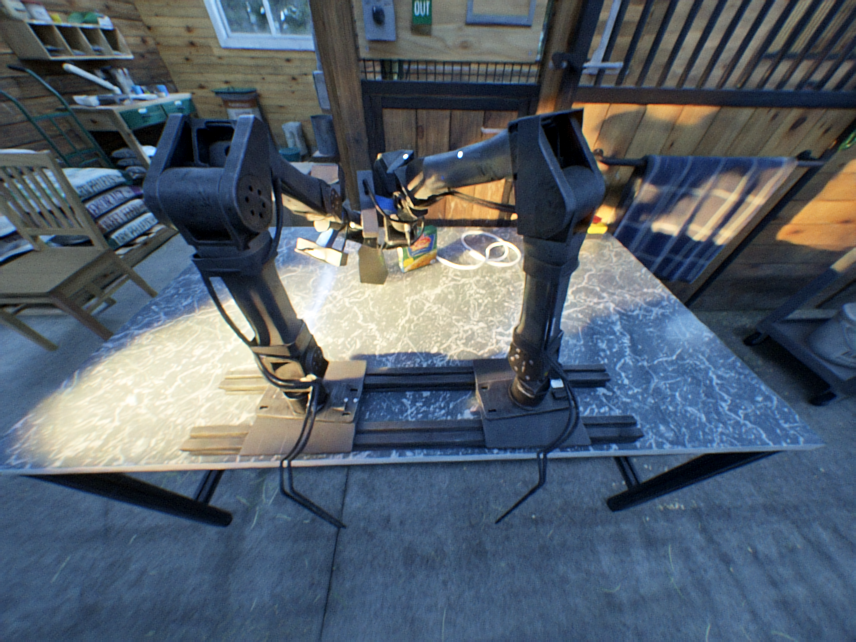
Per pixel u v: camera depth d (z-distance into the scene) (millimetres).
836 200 1397
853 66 960
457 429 495
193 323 715
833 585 929
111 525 1006
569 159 319
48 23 2234
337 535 1001
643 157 1051
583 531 1021
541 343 380
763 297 1879
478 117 1059
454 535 1005
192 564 935
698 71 2865
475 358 595
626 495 979
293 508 1054
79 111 2486
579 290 848
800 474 1177
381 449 490
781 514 1072
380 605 875
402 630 838
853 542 1014
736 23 864
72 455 481
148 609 859
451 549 977
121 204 2179
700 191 1114
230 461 479
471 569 940
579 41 867
